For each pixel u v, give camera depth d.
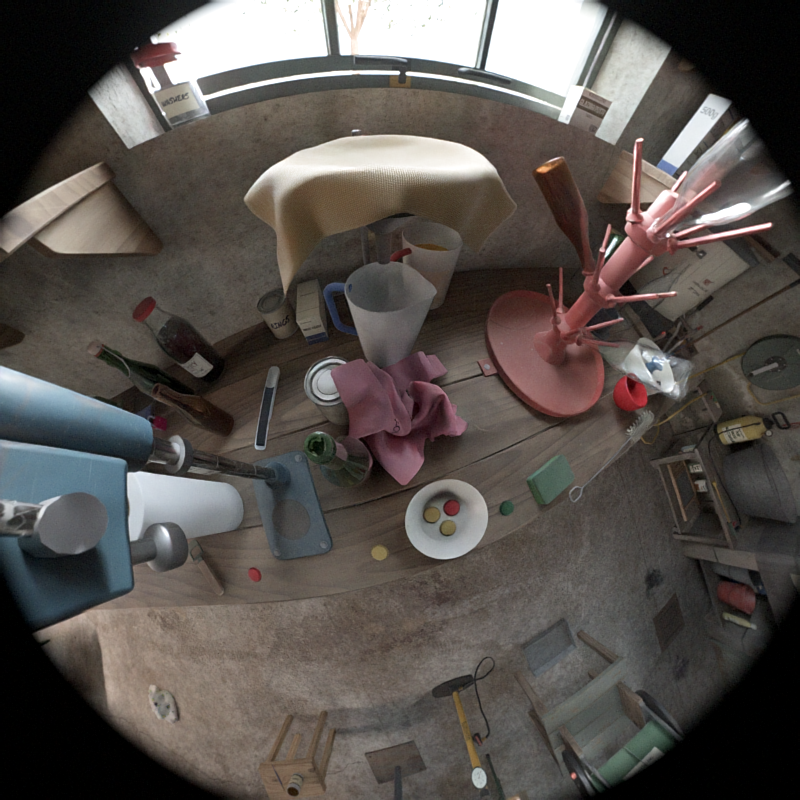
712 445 0.867
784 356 0.471
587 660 0.738
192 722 0.477
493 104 0.209
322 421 0.449
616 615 0.842
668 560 0.948
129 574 0.064
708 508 1.027
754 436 0.643
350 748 0.539
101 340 0.298
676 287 0.456
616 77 0.176
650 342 0.487
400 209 0.117
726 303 0.749
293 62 0.156
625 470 1.239
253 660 0.722
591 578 0.968
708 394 0.932
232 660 0.700
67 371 0.286
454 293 0.583
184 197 0.204
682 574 0.888
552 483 0.386
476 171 0.128
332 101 0.175
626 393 0.430
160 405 0.437
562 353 0.490
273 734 0.531
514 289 0.609
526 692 0.605
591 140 0.261
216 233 0.287
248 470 0.279
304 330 0.459
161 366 0.477
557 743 0.380
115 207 0.140
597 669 0.702
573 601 0.919
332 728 0.589
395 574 0.350
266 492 0.380
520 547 1.081
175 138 0.135
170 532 0.109
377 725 0.616
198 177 0.191
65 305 0.197
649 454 1.282
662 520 1.075
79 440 0.063
